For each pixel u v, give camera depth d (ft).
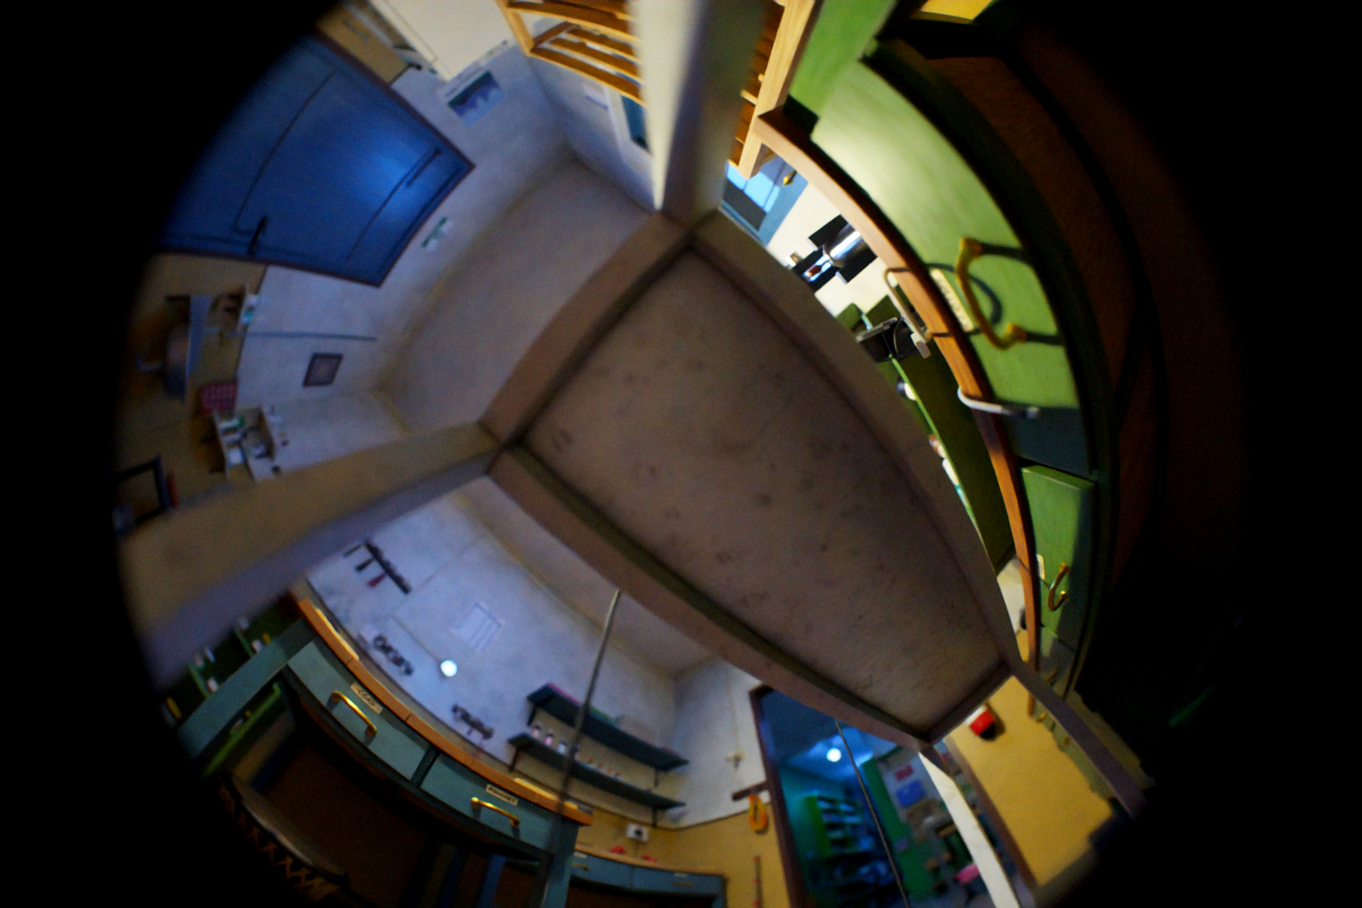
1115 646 0.644
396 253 3.950
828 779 13.233
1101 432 0.427
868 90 0.339
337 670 0.916
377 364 5.744
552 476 0.986
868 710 1.244
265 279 1.537
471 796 0.998
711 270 0.871
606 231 5.997
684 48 0.179
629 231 6.013
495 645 5.132
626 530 1.053
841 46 0.268
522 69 2.264
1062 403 0.520
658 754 5.126
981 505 2.795
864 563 1.101
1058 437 0.595
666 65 0.221
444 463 0.610
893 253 0.764
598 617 8.166
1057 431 0.589
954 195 0.434
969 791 4.461
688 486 1.021
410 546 4.962
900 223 0.667
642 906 1.977
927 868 2.681
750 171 1.495
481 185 4.295
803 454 1.002
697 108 0.293
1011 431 0.824
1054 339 0.442
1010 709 2.132
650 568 1.003
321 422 4.208
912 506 1.052
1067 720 0.614
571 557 7.733
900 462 0.952
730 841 3.203
